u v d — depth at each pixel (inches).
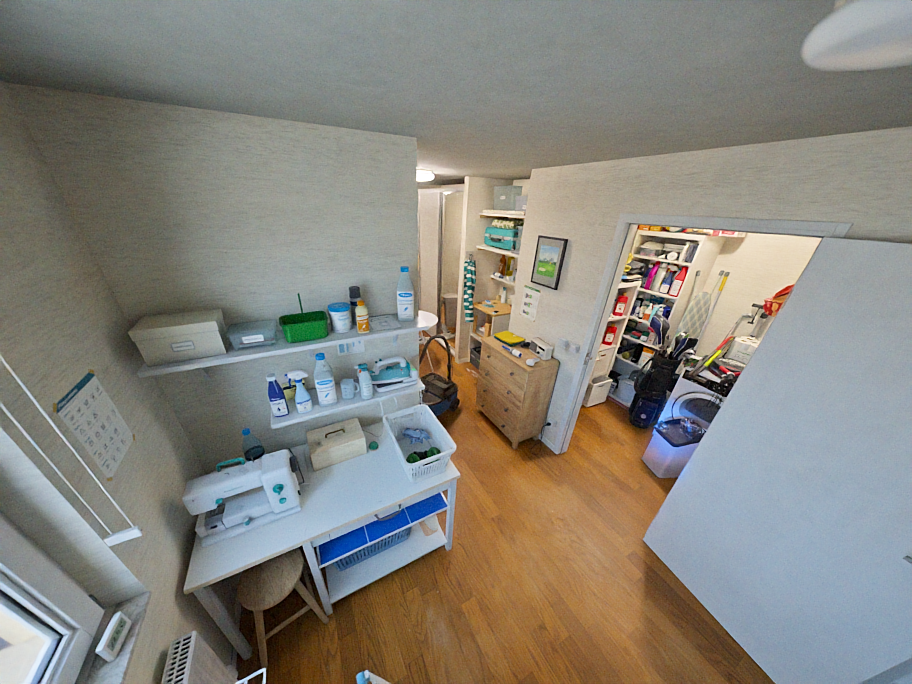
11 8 19.51
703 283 112.52
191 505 45.94
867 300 41.42
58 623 30.09
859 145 41.74
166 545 44.36
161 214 43.20
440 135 51.84
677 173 61.00
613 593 70.06
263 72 28.19
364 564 69.71
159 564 41.83
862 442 43.44
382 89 31.48
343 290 60.02
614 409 134.49
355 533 61.82
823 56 16.30
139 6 18.87
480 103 34.84
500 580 71.81
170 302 48.05
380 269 61.68
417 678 56.60
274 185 47.75
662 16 18.19
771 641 56.87
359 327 56.25
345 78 28.96
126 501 38.00
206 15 19.58
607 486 97.04
